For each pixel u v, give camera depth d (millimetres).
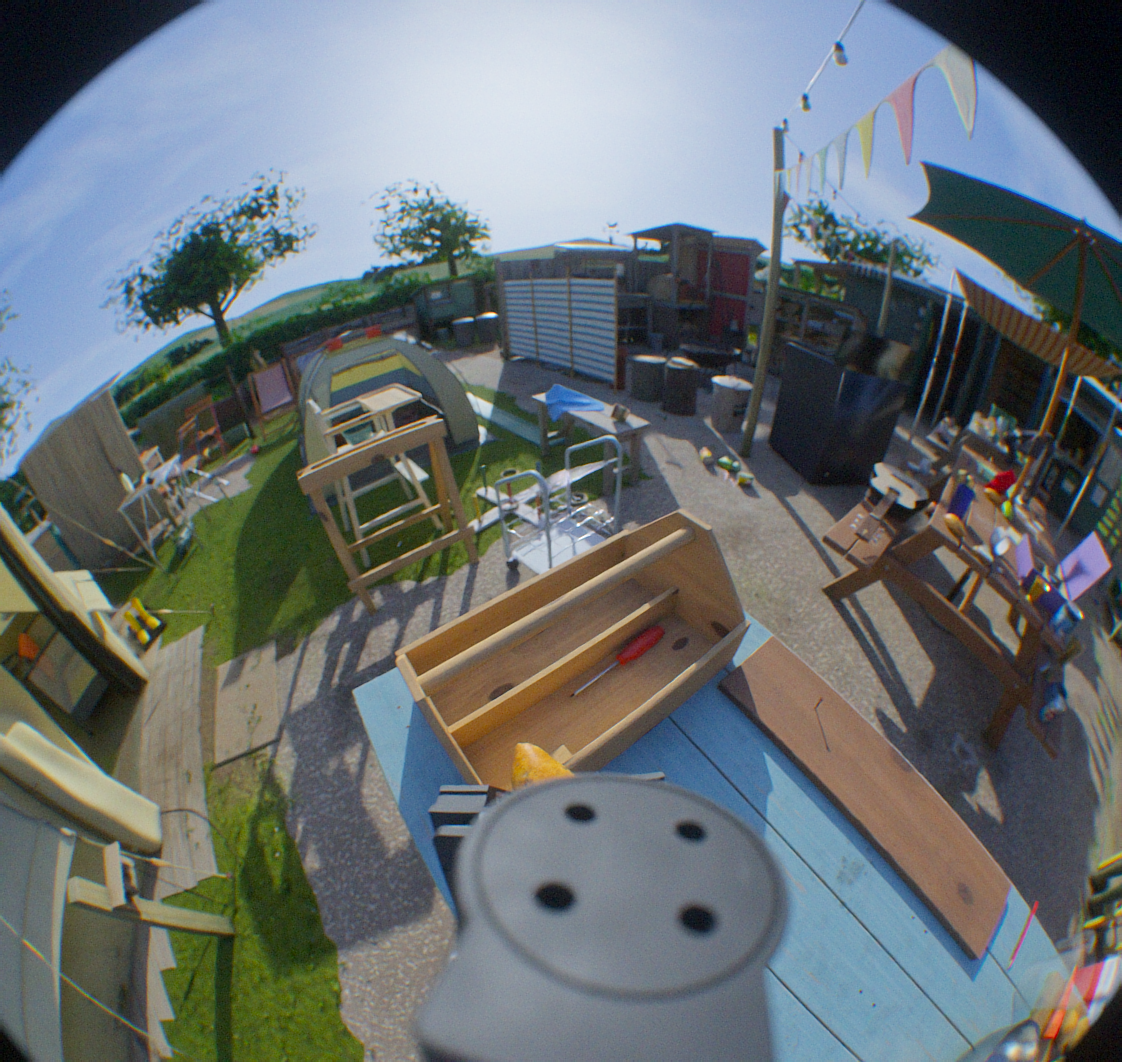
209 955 684
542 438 2657
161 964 570
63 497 1702
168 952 624
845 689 1329
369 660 1611
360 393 3863
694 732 547
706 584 591
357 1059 542
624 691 596
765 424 3148
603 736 456
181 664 1626
